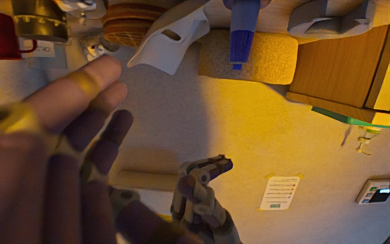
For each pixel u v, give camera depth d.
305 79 0.375
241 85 0.459
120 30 0.203
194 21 0.213
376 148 0.520
